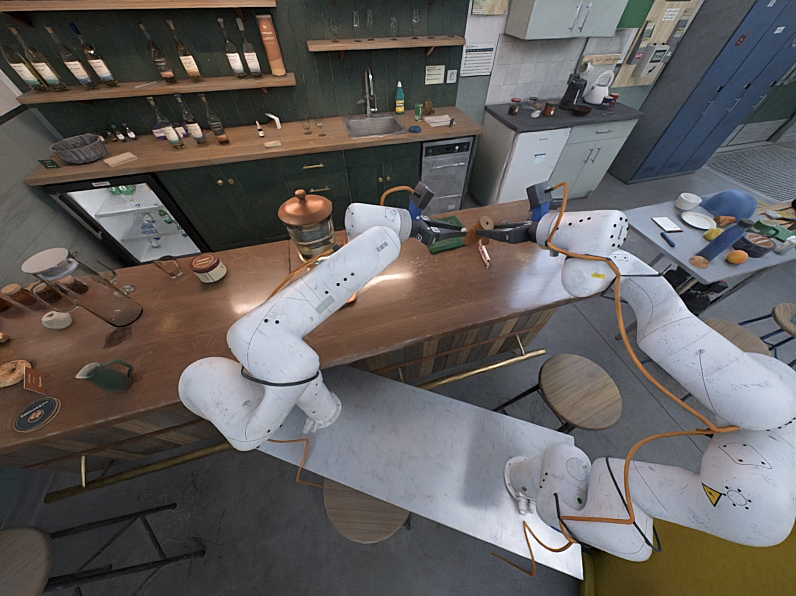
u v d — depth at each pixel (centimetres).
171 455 150.9
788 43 253.9
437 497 78.8
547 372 112.6
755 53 251.9
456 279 108.4
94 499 138.2
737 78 267.4
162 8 148.6
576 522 48.7
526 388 177.3
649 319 44.5
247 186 202.5
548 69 250.2
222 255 115.7
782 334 205.8
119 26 161.3
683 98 272.8
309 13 179.7
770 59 261.6
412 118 228.8
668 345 39.1
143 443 135.5
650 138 307.6
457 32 209.9
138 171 172.2
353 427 90.4
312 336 91.2
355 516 82.6
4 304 95.9
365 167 216.8
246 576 121.6
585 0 193.9
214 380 40.6
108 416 74.5
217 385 40.3
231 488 141.8
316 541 129.2
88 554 125.4
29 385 75.4
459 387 177.2
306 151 191.8
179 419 127.3
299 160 198.6
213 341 89.5
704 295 203.3
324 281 44.2
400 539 130.1
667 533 92.3
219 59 183.8
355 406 94.7
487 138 269.4
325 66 202.6
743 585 68.5
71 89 168.6
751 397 33.4
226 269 109.7
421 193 55.9
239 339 37.6
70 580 81.5
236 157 182.1
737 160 393.0
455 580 121.6
